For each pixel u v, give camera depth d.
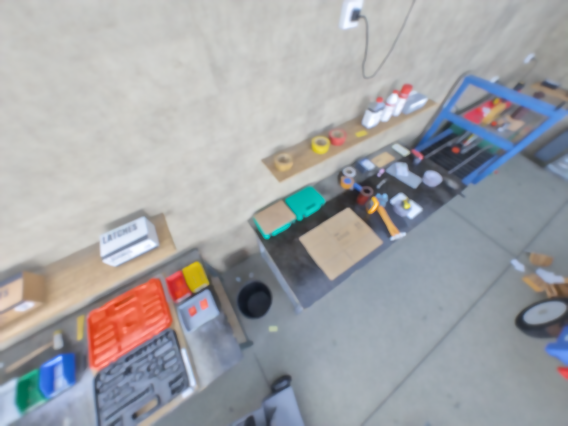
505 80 2.742
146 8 0.518
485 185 2.759
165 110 0.718
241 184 1.251
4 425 0.939
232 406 1.557
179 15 0.561
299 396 1.583
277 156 1.123
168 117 0.740
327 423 1.494
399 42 1.108
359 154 1.876
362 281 2.072
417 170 1.863
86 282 0.855
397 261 2.183
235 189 1.254
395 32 1.040
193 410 1.547
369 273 2.117
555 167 2.819
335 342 1.781
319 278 1.329
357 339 1.790
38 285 0.826
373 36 0.982
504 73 2.500
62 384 1.035
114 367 1.050
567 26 2.274
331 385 1.617
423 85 1.600
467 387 1.588
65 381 1.040
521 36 1.962
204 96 0.756
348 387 1.607
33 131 0.567
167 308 1.203
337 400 1.565
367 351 1.739
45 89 0.522
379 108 1.210
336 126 1.350
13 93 0.496
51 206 0.737
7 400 1.001
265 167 1.259
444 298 1.963
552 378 1.602
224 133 0.920
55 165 0.654
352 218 1.575
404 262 2.175
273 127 1.057
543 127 1.531
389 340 1.780
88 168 0.715
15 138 0.556
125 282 1.322
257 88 0.850
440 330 1.813
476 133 1.910
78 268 0.891
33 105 0.530
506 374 1.626
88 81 0.556
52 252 0.873
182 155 0.884
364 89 1.237
